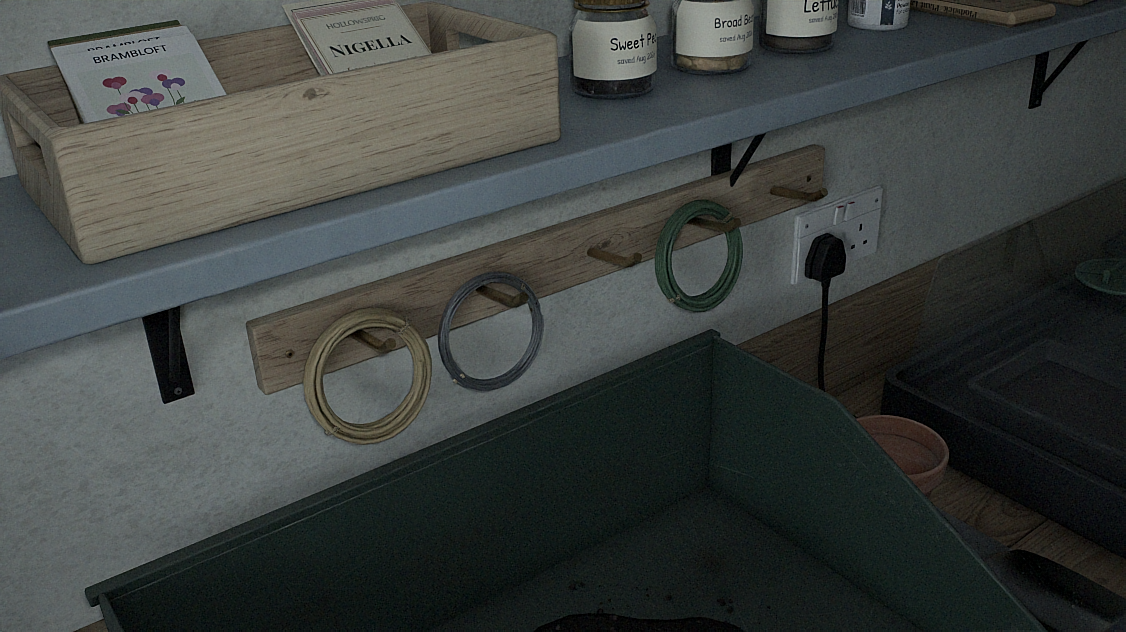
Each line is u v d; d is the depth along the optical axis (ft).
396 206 1.913
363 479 2.748
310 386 2.618
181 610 2.529
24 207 1.967
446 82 1.978
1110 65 4.795
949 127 4.167
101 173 1.655
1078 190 5.023
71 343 2.359
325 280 2.702
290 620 2.744
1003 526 3.431
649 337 3.525
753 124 2.409
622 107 2.410
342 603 2.832
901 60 2.719
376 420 2.958
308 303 2.669
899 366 3.904
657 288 3.465
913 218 4.235
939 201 4.309
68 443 2.436
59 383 2.374
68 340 2.353
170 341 2.377
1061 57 4.505
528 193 2.085
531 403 3.301
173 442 2.600
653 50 2.458
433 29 2.446
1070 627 2.988
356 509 2.748
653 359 3.262
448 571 3.033
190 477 2.663
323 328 2.672
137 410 2.513
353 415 2.904
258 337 2.569
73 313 1.624
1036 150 4.647
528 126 2.129
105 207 1.678
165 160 1.710
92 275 1.667
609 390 3.177
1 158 2.137
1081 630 2.970
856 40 2.940
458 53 1.978
